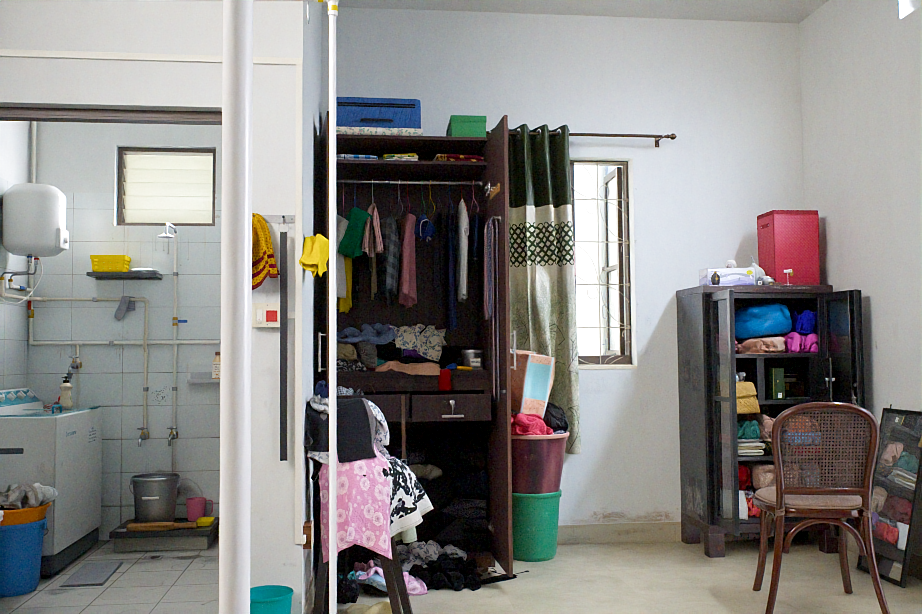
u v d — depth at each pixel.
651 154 5.234
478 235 4.742
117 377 5.336
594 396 5.113
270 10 3.420
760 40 5.353
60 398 4.847
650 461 5.130
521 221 5.062
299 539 3.310
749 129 5.313
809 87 5.261
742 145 5.302
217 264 5.441
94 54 3.323
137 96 3.344
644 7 5.118
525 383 4.733
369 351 4.550
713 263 5.240
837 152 4.953
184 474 5.349
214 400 5.394
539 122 5.166
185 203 5.543
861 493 3.594
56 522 4.369
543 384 4.750
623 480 5.106
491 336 4.536
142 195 5.541
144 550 4.949
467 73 5.133
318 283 4.600
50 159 5.369
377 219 4.569
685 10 5.168
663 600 3.897
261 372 3.340
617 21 5.255
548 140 5.041
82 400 5.306
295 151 3.401
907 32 4.315
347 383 4.538
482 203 4.853
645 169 5.225
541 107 5.173
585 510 5.070
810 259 4.963
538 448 4.602
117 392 5.331
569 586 4.144
